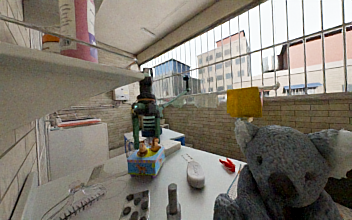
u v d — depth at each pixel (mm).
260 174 145
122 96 2774
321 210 137
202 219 205
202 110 1918
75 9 188
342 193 214
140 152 337
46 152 1014
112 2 1611
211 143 1831
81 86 189
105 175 352
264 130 168
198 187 270
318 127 1082
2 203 160
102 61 2586
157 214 218
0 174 160
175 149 506
